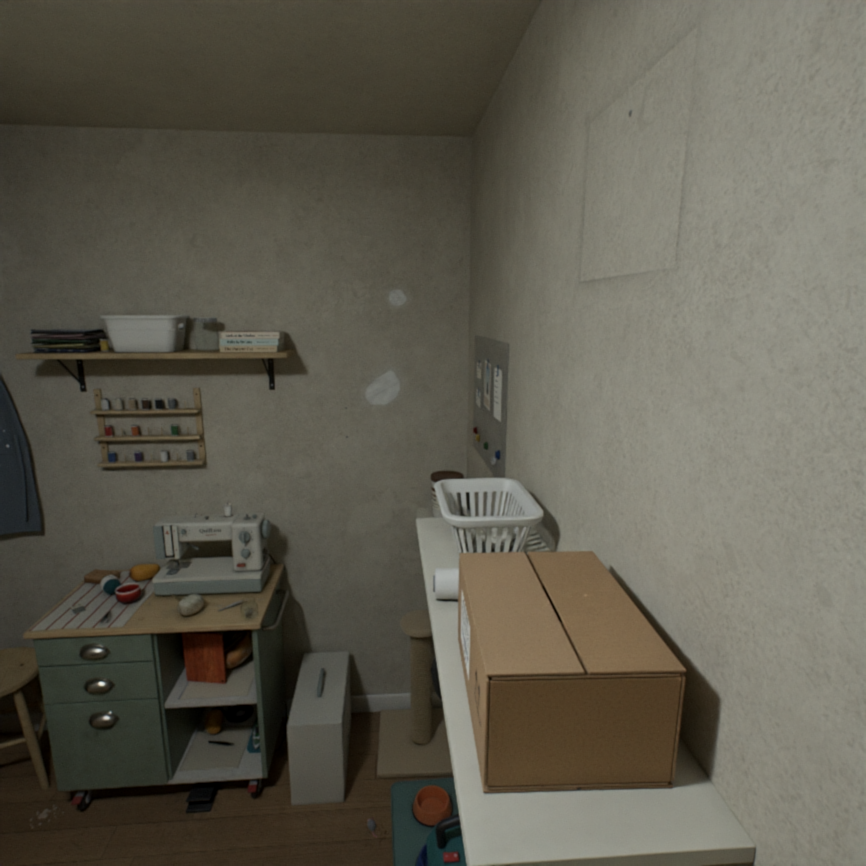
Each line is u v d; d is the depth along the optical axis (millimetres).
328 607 2452
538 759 572
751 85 513
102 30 1302
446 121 1915
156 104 1764
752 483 519
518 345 1414
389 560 2426
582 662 573
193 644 2069
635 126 747
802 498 458
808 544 452
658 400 694
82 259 2076
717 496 574
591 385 918
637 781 582
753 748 525
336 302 2176
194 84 1607
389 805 2090
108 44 1370
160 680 1964
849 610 413
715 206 570
